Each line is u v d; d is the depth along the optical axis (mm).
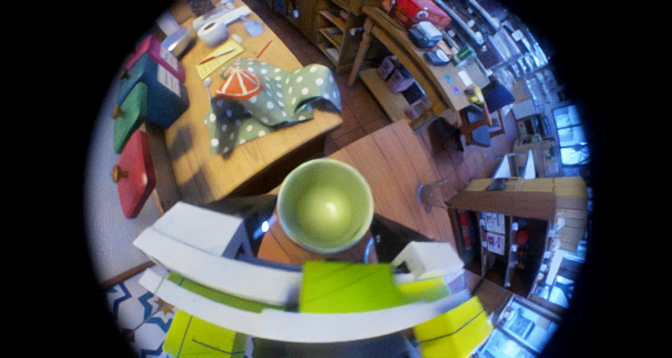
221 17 150
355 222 147
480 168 1530
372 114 1195
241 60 192
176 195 192
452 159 1394
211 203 58
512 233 633
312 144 306
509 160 1820
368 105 1185
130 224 75
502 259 990
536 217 390
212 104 135
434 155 1339
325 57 1083
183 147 202
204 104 204
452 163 1396
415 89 1019
